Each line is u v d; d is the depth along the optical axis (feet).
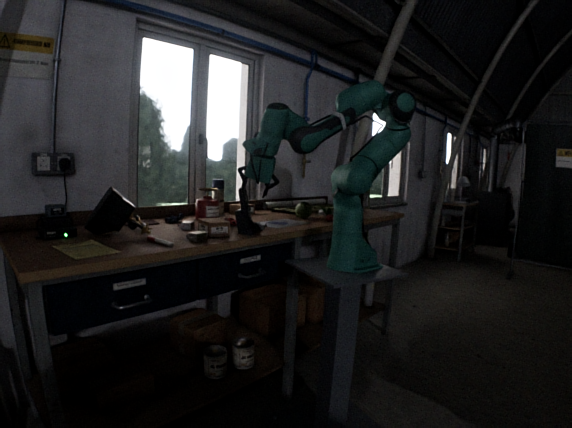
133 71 5.580
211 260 4.162
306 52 8.470
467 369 6.434
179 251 3.719
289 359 5.461
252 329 6.620
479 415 4.984
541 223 11.843
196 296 4.120
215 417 5.072
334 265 4.322
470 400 5.416
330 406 4.516
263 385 6.020
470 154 20.190
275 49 7.435
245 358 5.264
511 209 22.622
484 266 14.368
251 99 7.622
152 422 3.892
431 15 9.058
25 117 4.333
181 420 4.928
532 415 4.768
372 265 4.448
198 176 6.832
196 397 4.493
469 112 13.825
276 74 7.818
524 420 4.683
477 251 17.324
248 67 7.467
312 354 7.186
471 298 10.502
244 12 6.920
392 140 4.150
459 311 9.476
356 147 8.778
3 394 3.946
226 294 7.498
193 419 4.980
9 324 4.409
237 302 7.756
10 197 4.321
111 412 3.965
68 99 4.751
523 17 11.742
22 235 3.924
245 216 4.685
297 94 8.406
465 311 9.462
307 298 7.122
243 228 4.671
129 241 3.965
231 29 6.749
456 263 14.858
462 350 7.228
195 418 5.008
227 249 4.204
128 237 4.177
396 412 5.251
